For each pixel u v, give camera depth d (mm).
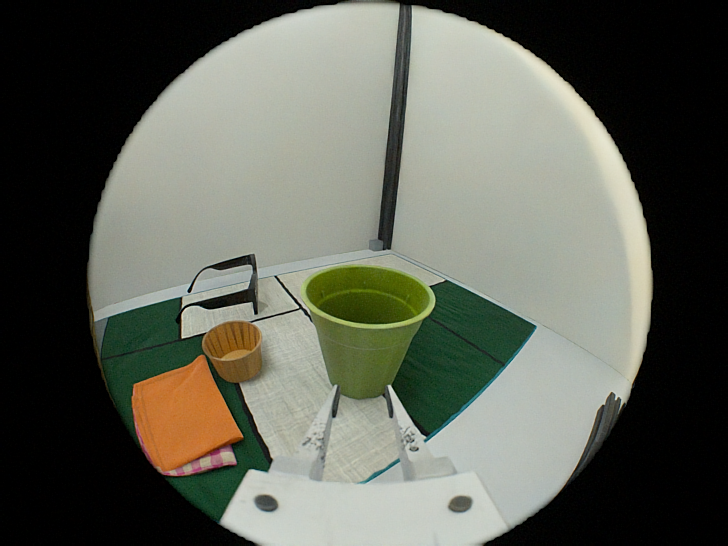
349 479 154
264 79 330
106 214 218
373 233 681
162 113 223
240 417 192
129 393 152
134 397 149
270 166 438
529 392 244
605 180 224
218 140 345
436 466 62
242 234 461
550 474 128
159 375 198
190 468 114
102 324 222
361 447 185
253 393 223
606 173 216
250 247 484
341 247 634
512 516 96
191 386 198
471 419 216
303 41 315
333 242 613
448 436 199
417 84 475
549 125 279
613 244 245
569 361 291
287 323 345
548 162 313
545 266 372
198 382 202
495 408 227
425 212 578
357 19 326
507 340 345
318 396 235
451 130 455
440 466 61
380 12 327
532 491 117
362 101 484
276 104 378
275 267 524
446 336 350
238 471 138
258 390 228
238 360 216
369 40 391
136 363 200
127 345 219
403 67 460
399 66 460
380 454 180
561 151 283
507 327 379
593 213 268
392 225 671
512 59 253
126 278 308
